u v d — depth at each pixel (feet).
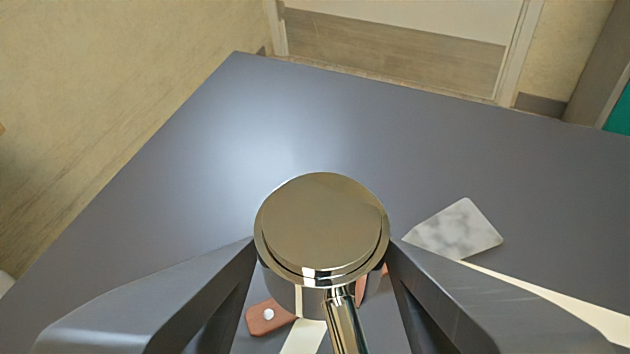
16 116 3.349
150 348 0.232
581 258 1.563
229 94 2.371
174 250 1.738
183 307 0.276
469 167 1.890
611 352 0.220
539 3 4.361
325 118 2.177
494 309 0.266
